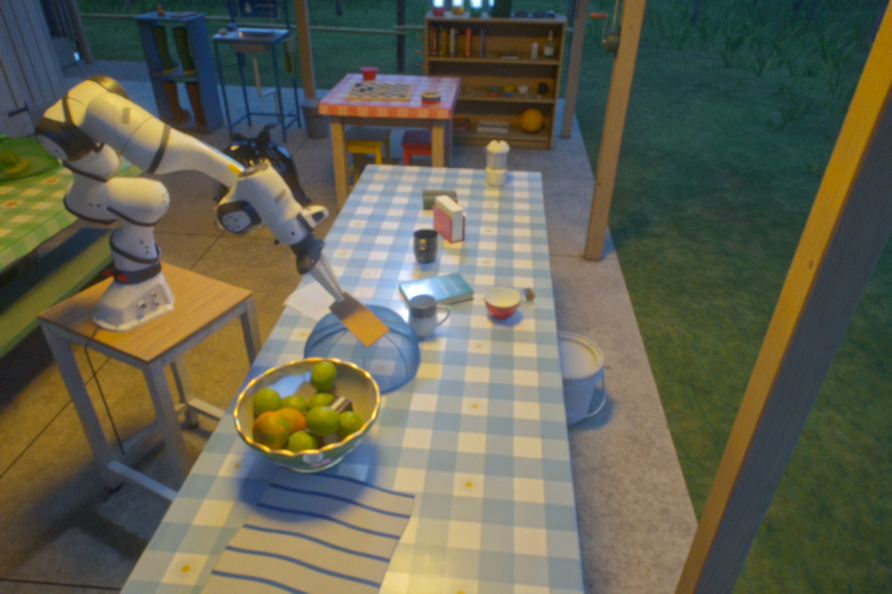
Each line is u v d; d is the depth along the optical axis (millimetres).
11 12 5224
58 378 2704
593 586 1905
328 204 4311
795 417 1233
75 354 2847
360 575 1102
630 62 3065
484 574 1108
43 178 2652
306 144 5385
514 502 1241
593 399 2627
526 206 2479
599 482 2247
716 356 2942
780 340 1175
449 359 1631
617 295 3339
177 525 1188
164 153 1334
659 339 3001
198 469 1305
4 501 2154
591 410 2569
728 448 1388
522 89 5268
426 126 3824
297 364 1413
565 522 1203
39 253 3652
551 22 4798
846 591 1943
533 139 5305
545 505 1236
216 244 3781
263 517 1203
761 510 1380
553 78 5337
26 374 2725
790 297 1147
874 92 936
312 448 1226
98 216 1660
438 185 2655
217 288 1933
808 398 1206
